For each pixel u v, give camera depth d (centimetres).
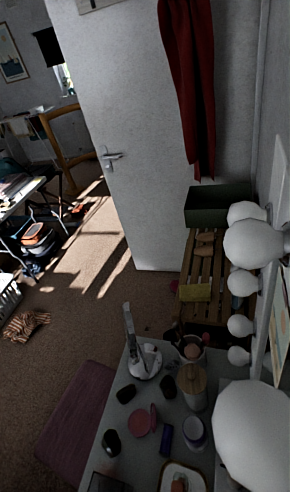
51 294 217.5
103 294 204.9
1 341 191.2
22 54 380.7
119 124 135.6
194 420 57.3
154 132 133.8
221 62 106.6
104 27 108.6
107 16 105.9
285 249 21.1
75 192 352.9
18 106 439.8
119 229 268.5
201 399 61.9
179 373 60.8
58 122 440.0
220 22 98.4
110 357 163.0
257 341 48.9
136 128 134.7
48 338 184.2
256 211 33.1
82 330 183.2
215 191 126.2
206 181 145.3
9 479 126.2
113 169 155.5
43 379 161.3
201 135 127.2
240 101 114.4
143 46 109.7
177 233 177.5
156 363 77.5
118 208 175.6
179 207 162.2
